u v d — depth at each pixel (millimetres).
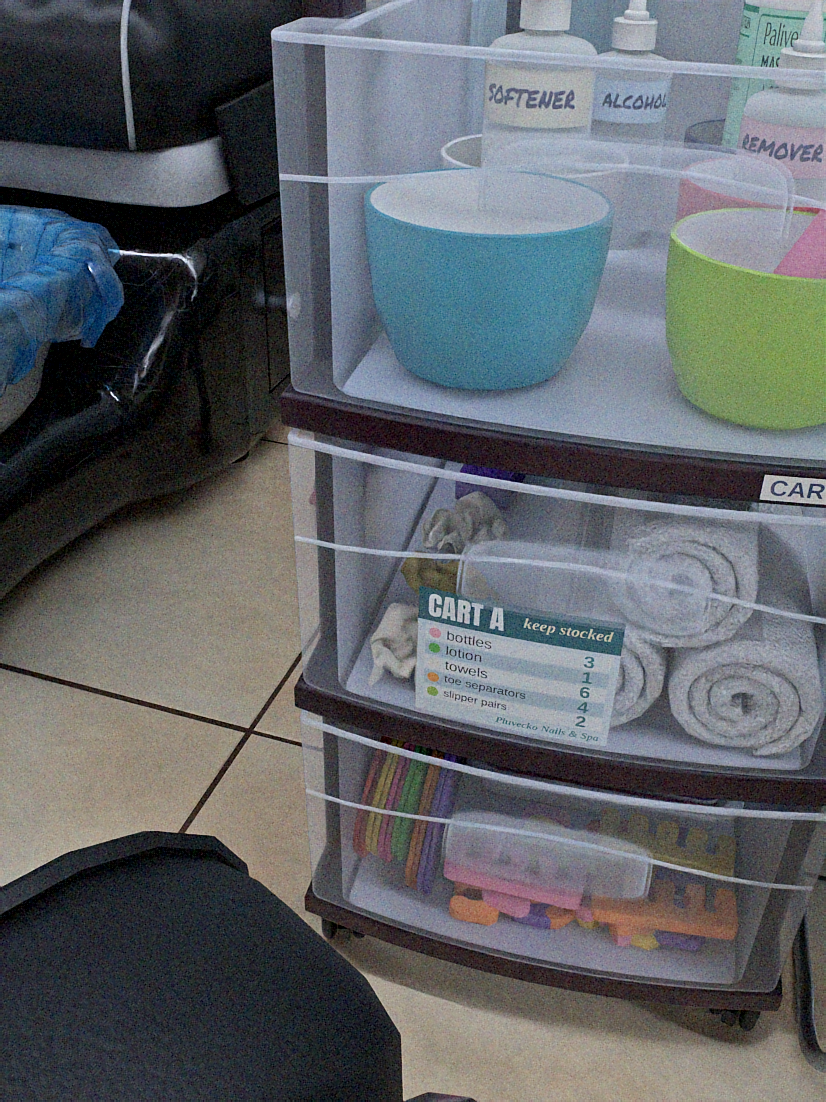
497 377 523
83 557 1236
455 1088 713
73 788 934
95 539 1268
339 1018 128
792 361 472
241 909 135
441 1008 764
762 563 626
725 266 463
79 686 1049
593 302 529
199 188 1108
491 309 494
